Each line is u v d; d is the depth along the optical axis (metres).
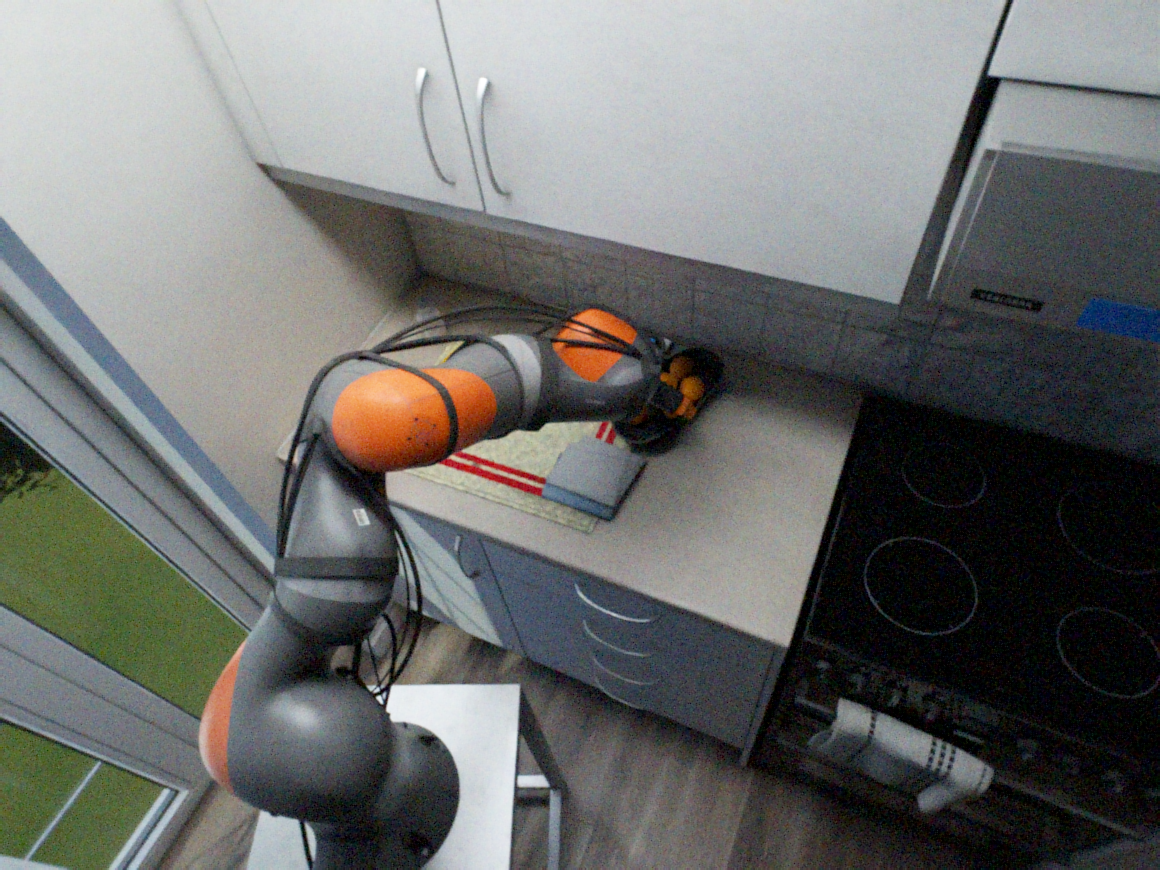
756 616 1.285
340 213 1.558
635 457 1.482
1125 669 1.197
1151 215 0.656
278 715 0.893
